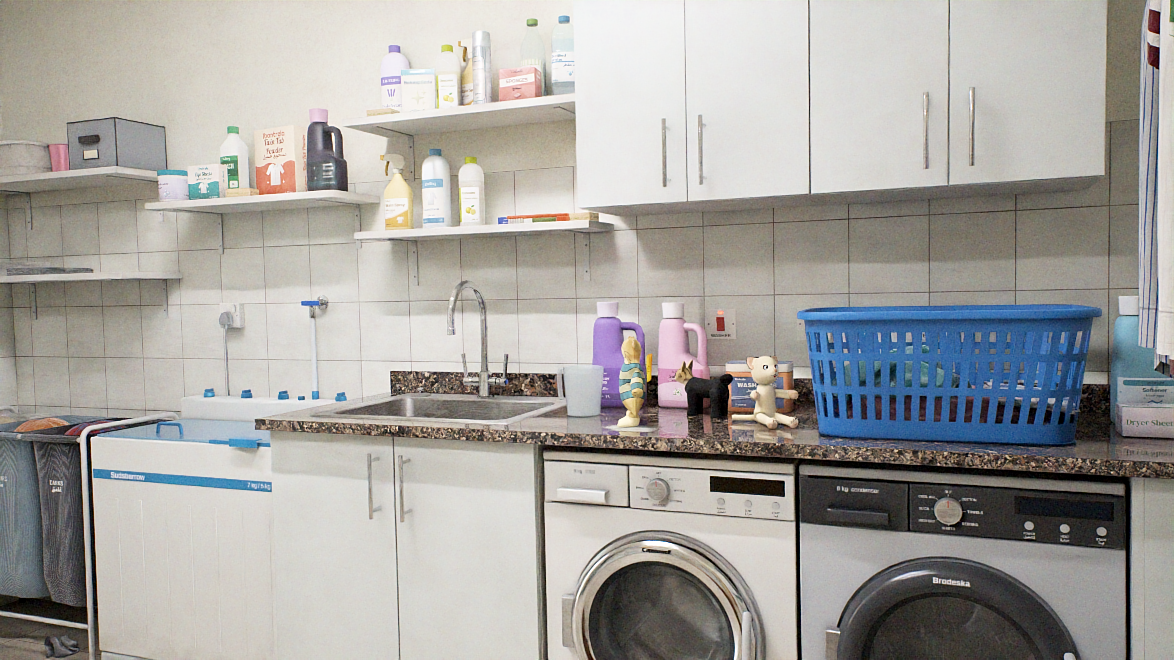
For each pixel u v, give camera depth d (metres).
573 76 2.603
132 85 3.380
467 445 2.207
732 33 2.171
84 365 3.558
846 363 2.430
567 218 2.546
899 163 2.040
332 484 2.373
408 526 2.287
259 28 3.137
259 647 2.653
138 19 3.350
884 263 2.379
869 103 2.058
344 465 2.355
